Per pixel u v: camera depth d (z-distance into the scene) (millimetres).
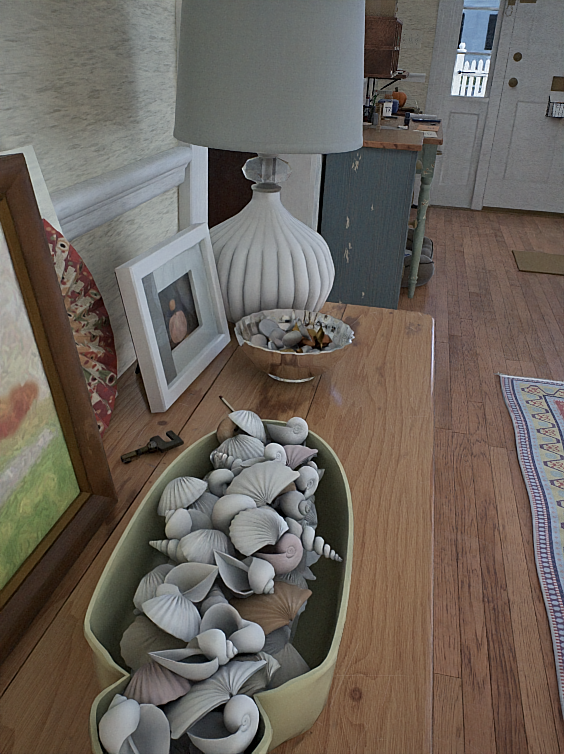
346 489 574
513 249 4542
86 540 571
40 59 747
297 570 512
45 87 764
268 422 670
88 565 561
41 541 537
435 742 1286
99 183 876
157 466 695
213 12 805
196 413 796
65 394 567
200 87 843
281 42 797
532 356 2949
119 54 930
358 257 2913
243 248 941
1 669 467
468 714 1344
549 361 2909
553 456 2202
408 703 459
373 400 847
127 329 1081
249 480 542
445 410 2468
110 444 727
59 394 562
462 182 5567
